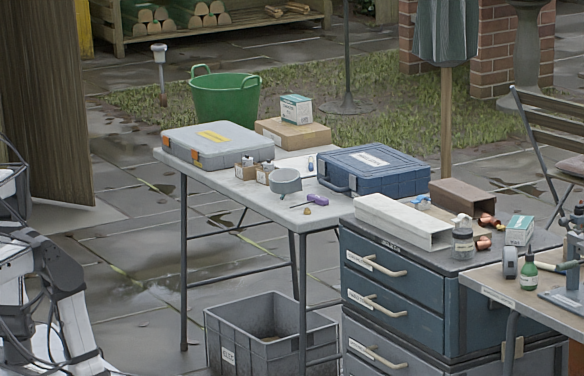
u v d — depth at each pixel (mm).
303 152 5092
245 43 10201
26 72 6771
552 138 5645
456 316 3872
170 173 7420
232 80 8108
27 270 2889
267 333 5371
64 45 6621
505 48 8660
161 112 8492
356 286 4224
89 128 8222
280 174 4679
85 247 6446
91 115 8476
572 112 5430
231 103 7808
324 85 9012
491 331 3956
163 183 7279
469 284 3641
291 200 4605
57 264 2901
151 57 9851
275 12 10409
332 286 5973
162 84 8582
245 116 7883
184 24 10129
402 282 4010
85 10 9672
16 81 6816
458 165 7494
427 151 7709
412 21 9119
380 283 4132
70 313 2974
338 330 5063
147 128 8207
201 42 10243
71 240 6523
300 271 4566
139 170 7484
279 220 4491
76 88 6677
